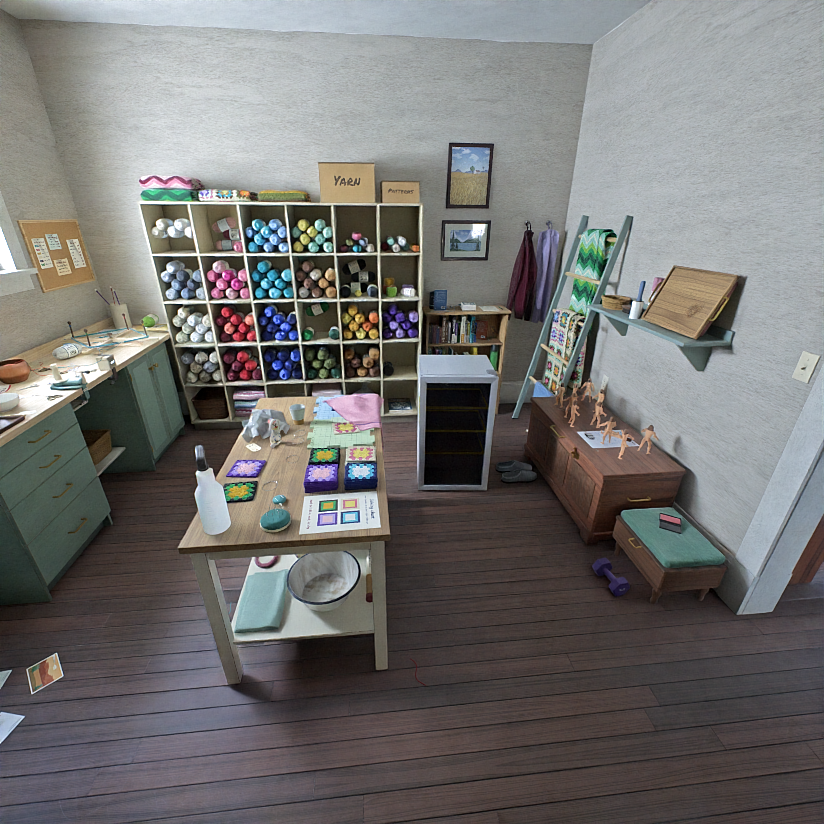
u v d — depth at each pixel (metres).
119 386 2.851
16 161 2.692
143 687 1.712
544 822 1.337
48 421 2.096
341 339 3.497
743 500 2.003
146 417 3.018
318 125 3.161
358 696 1.684
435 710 1.638
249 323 3.391
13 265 2.622
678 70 2.302
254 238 3.140
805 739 1.553
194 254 3.113
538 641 1.906
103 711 1.629
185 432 3.712
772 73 1.783
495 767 1.470
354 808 1.367
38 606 2.063
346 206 3.387
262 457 1.885
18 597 2.058
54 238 2.981
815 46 1.613
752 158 1.889
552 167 3.440
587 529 2.444
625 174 2.795
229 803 1.377
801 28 1.661
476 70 3.112
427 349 3.721
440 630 1.956
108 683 1.726
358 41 2.973
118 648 1.865
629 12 2.628
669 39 2.358
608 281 3.037
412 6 2.567
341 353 3.548
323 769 1.463
